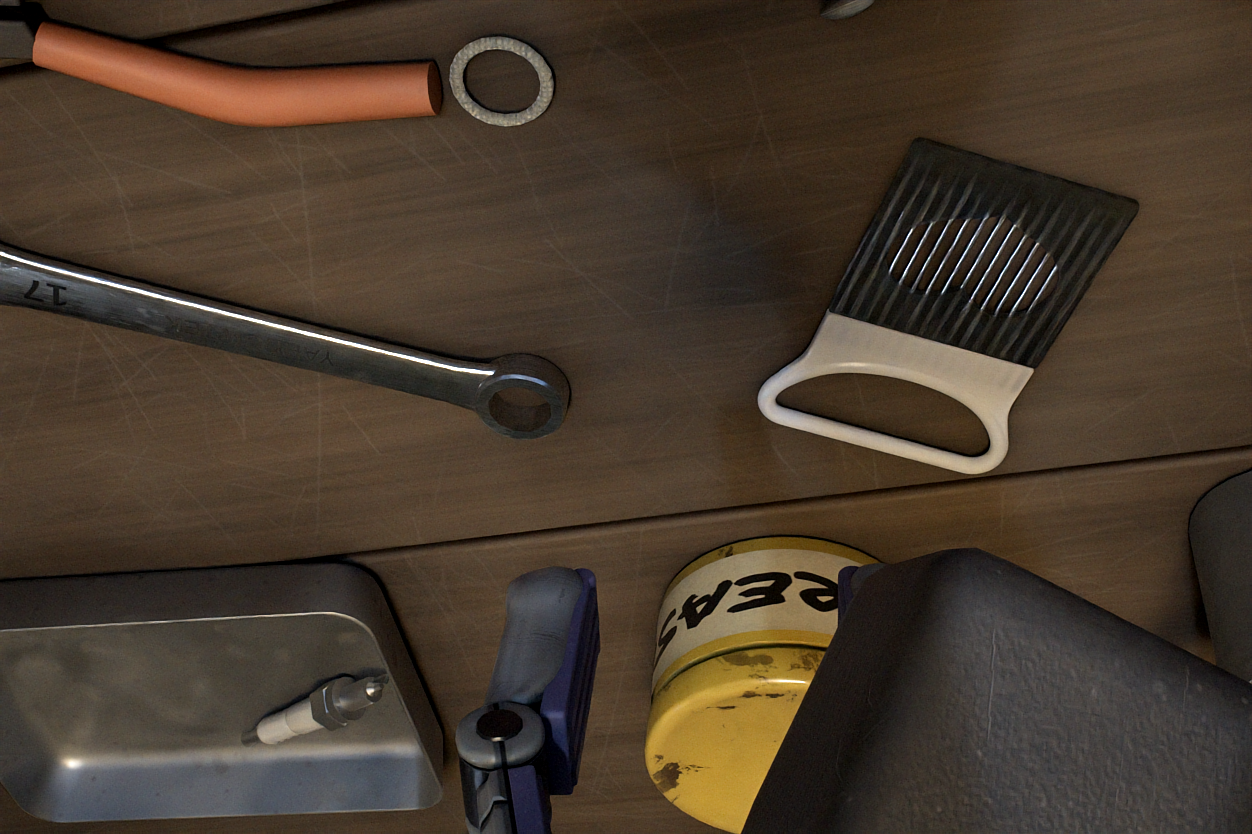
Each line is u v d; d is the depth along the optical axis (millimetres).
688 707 537
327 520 583
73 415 556
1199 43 430
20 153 483
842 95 448
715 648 543
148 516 589
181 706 662
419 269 501
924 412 526
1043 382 513
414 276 503
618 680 634
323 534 589
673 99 453
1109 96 442
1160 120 446
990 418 518
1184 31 428
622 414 537
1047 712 99
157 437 561
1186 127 447
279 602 579
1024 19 428
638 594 598
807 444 539
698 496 560
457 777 688
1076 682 100
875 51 438
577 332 514
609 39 442
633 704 644
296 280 508
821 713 111
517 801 217
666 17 436
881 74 443
